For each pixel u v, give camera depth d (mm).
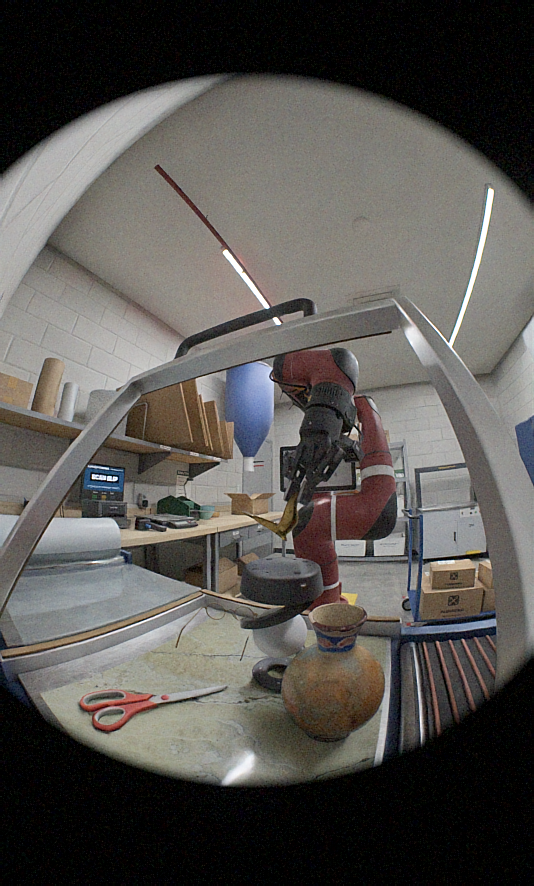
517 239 917
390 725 142
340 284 1900
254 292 2024
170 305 2178
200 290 2012
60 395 1415
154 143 729
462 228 1066
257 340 343
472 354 2659
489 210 797
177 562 2187
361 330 291
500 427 94
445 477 3172
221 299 2142
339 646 183
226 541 1768
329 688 151
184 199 1071
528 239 857
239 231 1426
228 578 2032
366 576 2594
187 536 1379
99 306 1710
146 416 1719
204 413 1844
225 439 2325
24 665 164
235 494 2546
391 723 145
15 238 243
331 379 453
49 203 299
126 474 1866
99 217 1139
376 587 2202
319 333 311
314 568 309
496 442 90
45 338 1302
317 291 2013
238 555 3046
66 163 174
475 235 1074
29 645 212
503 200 695
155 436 1712
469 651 207
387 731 134
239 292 2057
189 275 1825
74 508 1392
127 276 1743
